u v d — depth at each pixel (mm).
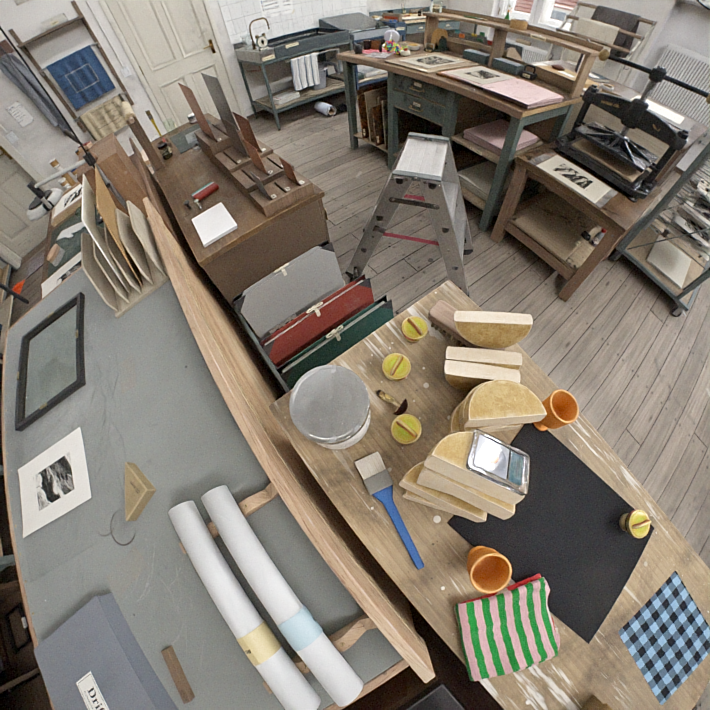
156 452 531
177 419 560
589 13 1947
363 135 2260
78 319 683
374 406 548
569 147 1234
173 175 1264
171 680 339
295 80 2427
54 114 1757
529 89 1172
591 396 1383
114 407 580
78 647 328
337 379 469
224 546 452
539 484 459
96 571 423
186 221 1057
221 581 369
